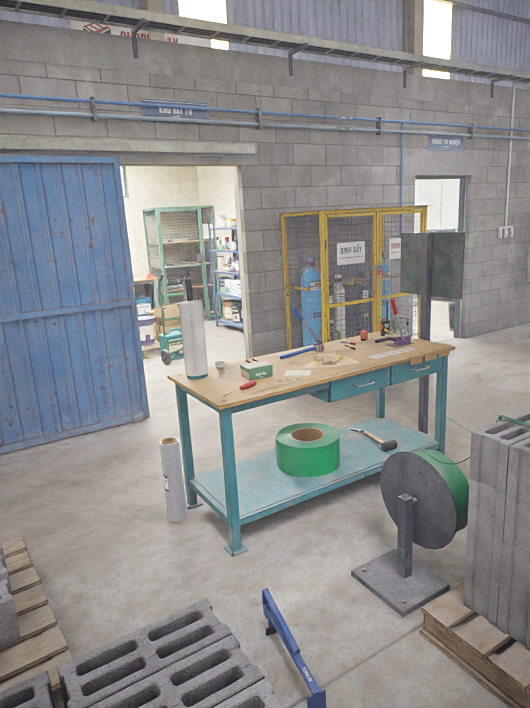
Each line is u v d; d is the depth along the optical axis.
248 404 2.599
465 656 1.962
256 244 5.025
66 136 3.974
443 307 9.333
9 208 3.835
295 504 3.156
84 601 2.431
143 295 8.971
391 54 5.152
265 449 3.940
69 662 1.222
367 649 2.072
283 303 5.321
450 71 5.819
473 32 12.562
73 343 4.260
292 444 3.114
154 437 4.283
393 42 11.339
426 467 2.290
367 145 5.508
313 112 5.084
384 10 11.084
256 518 2.764
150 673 1.182
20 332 4.020
